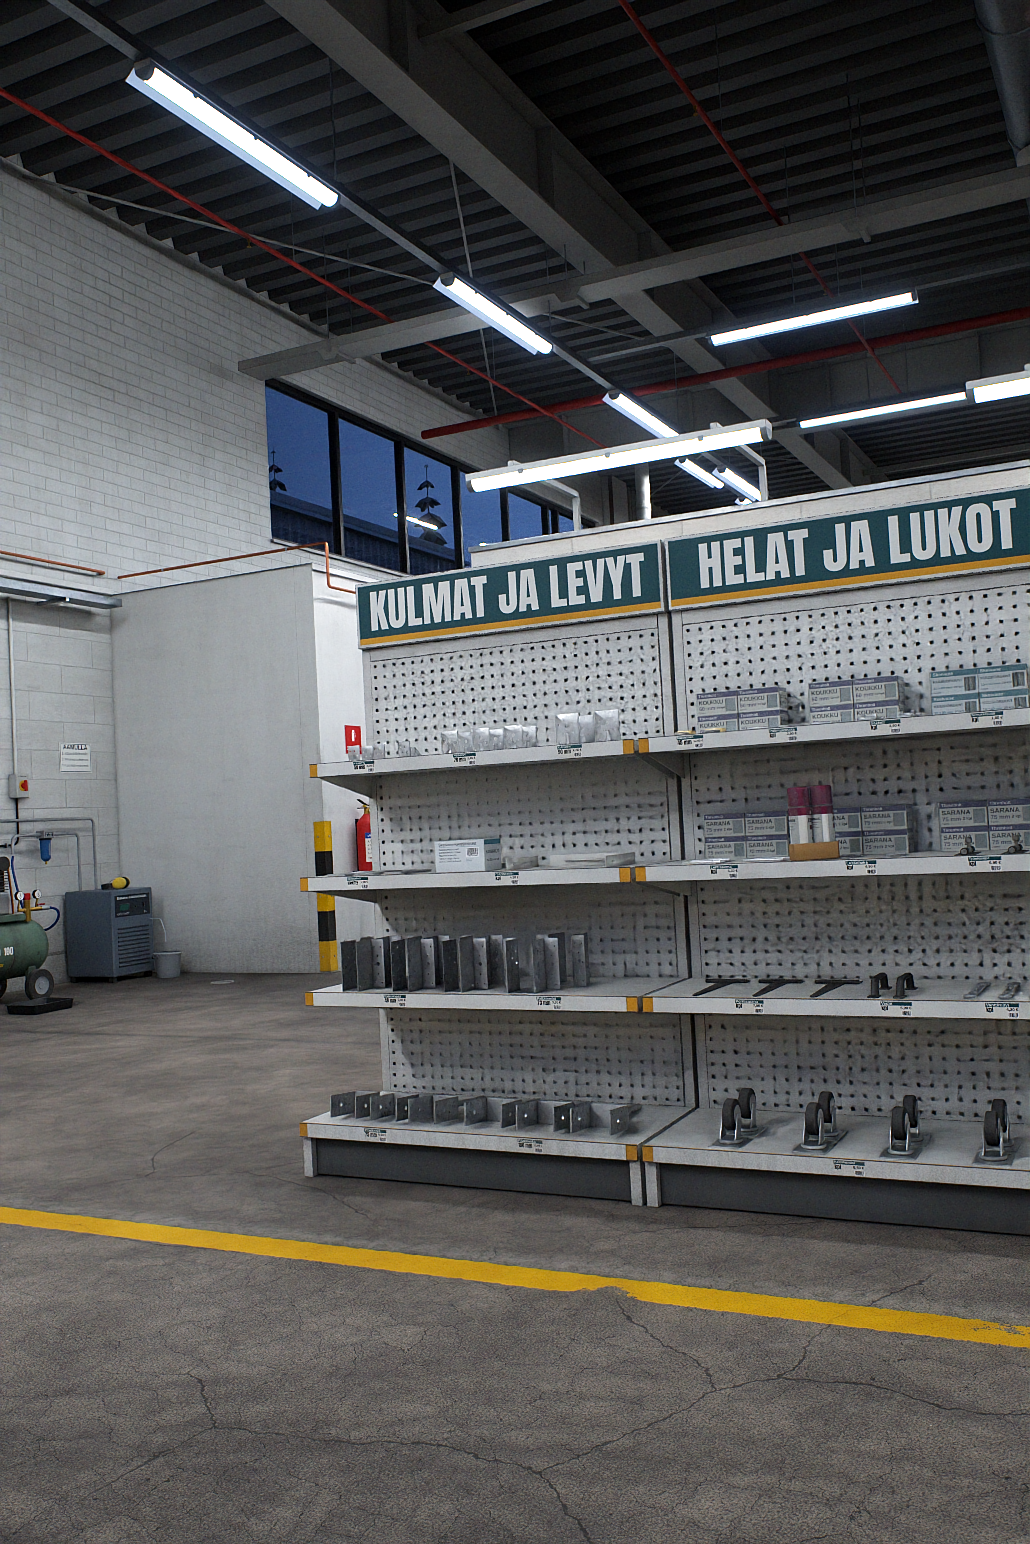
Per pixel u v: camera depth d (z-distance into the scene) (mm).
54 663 9210
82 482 9561
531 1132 3400
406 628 3993
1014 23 7145
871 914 3389
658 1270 2760
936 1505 1785
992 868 2902
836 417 11784
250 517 11302
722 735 3252
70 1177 3781
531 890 3820
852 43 8252
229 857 9214
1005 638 3252
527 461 15805
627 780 3692
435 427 14315
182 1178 3706
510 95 8599
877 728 3085
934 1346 2304
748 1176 3120
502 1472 1938
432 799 3970
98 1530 1833
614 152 9583
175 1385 2306
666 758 3496
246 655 9168
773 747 3508
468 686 3920
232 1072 5322
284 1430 2111
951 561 3291
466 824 3918
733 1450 1968
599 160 9644
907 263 11704
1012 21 7127
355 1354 2402
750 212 10523
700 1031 3591
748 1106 3283
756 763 3528
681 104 8862
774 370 14120
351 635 9313
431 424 14240
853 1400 2112
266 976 8828
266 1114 4493
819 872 3072
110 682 9685
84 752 9406
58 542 9316
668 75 8504
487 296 8518
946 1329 2375
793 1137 3208
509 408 15211
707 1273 2727
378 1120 3631
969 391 5333
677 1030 3618
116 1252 3070
